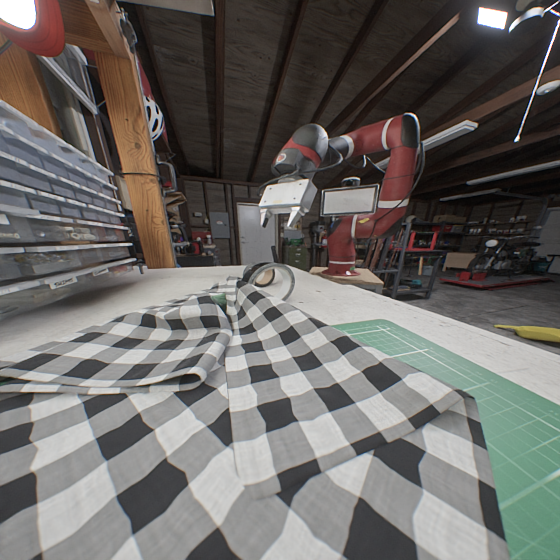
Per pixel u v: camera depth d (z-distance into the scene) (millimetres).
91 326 247
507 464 96
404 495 83
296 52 1889
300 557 66
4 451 95
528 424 117
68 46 831
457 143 3413
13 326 248
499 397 137
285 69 1936
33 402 127
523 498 83
